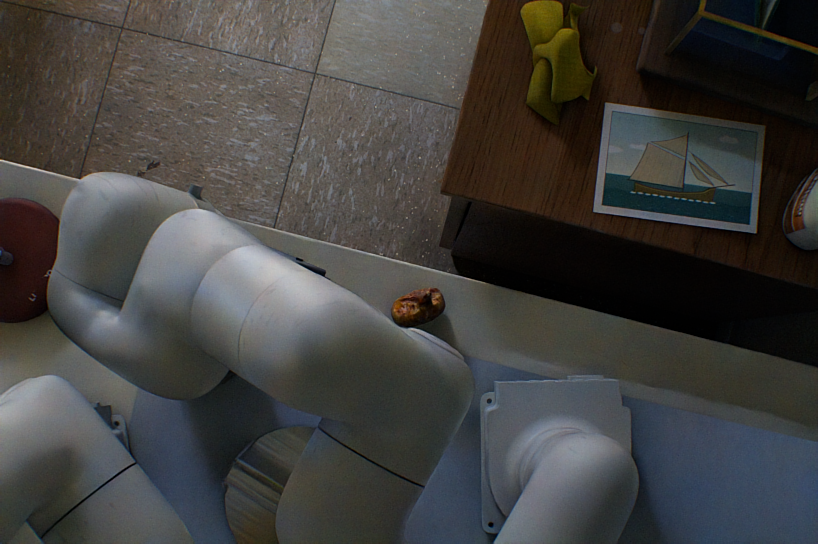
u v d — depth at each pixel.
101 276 0.938
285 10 2.047
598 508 0.977
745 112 1.229
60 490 0.813
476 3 2.047
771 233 1.223
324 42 2.044
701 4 1.061
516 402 1.188
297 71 2.041
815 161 1.226
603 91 1.231
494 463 1.185
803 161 1.226
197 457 1.261
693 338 1.267
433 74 2.040
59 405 0.830
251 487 1.184
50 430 0.809
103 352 0.904
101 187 0.937
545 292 2.021
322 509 0.850
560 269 1.802
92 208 0.931
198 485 1.259
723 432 1.251
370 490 0.849
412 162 2.033
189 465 1.261
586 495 0.976
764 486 1.224
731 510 1.236
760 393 1.264
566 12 1.235
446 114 2.037
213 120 2.037
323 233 2.027
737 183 1.224
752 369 1.265
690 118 1.228
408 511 0.874
